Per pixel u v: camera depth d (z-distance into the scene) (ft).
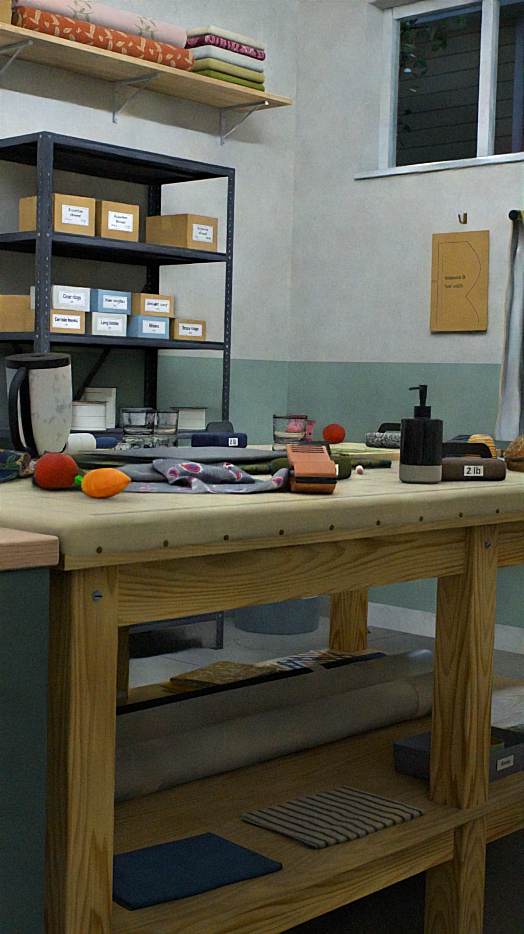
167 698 9.067
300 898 6.680
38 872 5.170
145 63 15.927
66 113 16.321
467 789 7.634
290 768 8.356
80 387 16.768
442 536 7.394
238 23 18.419
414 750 8.186
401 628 18.261
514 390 15.500
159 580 5.816
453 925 7.697
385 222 18.307
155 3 17.271
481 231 17.094
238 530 5.769
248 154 18.736
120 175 16.924
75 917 5.497
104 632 5.514
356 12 18.553
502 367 15.326
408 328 18.086
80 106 16.474
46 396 8.465
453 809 7.628
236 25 18.392
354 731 9.026
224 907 6.155
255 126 18.804
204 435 10.429
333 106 18.894
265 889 6.362
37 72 15.959
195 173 16.806
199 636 17.514
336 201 18.907
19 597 5.016
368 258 18.534
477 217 17.256
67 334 14.603
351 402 18.823
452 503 6.964
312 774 8.240
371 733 9.249
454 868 7.681
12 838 5.065
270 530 5.922
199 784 7.973
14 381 8.314
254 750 8.251
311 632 18.011
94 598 5.447
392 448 11.465
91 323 14.986
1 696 4.983
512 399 15.515
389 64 18.626
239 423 18.959
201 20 17.896
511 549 7.936
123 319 15.317
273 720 8.463
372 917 8.410
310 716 8.690
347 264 18.800
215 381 18.545
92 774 5.516
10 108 15.705
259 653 16.522
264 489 6.507
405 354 18.134
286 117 19.269
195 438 10.466
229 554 6.134
